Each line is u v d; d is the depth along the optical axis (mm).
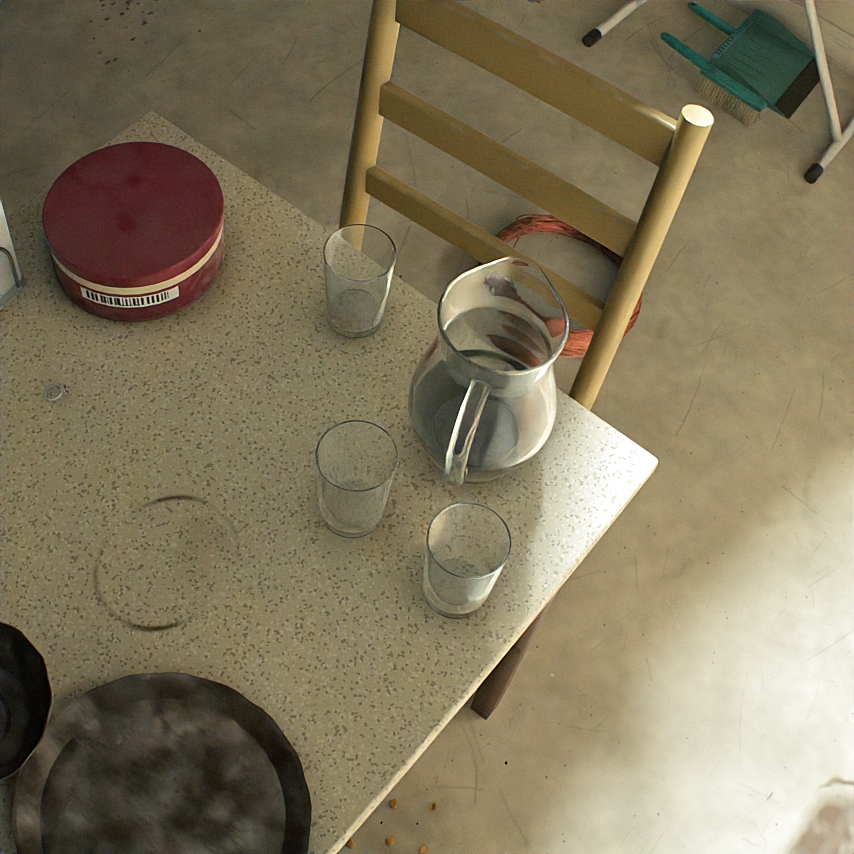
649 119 1177
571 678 1822
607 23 2600
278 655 1024
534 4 2645
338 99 2417
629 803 1726
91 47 2438
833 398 2151
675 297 2233
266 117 2371
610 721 1791
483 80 2490
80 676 994
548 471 1146
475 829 1685
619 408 2089
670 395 2115
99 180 1183
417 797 1702
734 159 2448
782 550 1974
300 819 942
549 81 1223
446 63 2507
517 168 1325
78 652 1005
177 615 1033
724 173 2422
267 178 2285
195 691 991
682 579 1928
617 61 2570
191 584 1049
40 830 918
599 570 1923
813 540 1990
